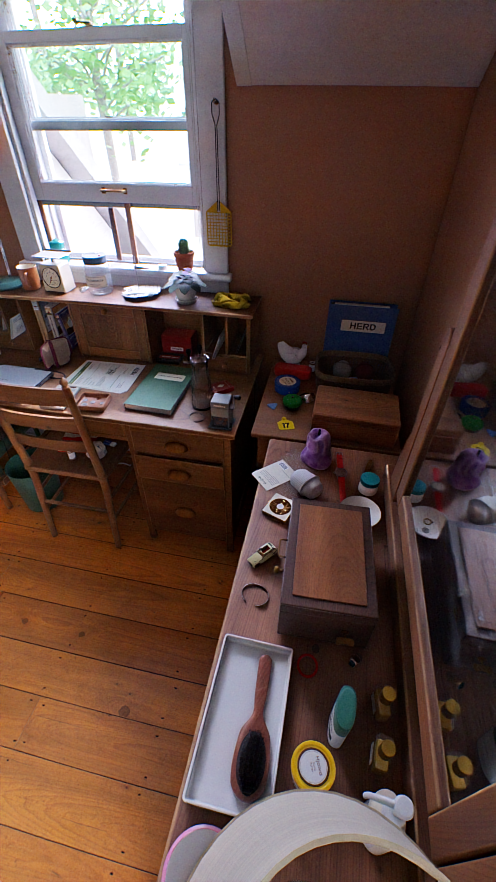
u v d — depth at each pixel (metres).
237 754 0.668
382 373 1.688
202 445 1.515
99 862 1.125
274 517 1.067
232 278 1.716
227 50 1.257
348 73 1.211
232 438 1.428
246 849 0.307
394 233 1.486
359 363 1.704
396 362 1.802
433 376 0.830
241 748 0.660
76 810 1.212
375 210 1.452
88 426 1.596
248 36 1.139
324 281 1.646
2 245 1.746
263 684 0.750
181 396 1.596
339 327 1.651
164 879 0.558
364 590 0.768
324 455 1.200
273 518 1.072
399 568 0.897
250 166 1.445
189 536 2.001
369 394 1.453
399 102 1.253
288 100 1.306
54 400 1.402
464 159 1.247
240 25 1.109
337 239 1.538
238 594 0.907
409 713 0.681
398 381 1.825
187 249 1.667
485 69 1.135
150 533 1.975
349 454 1.272
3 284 1.748
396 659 0.786
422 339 1.488
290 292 1.703
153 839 1.164
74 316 1.733
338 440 1.410
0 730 1.369
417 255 1.516
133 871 1.112
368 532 0.876
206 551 1.934
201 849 0.583
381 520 1.070
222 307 1.616
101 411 1.520
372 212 1.458
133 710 1.421
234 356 1.699
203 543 1.969
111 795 1.241
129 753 1.324
